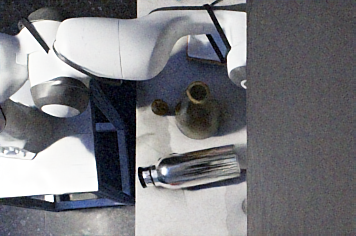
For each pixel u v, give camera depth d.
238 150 1.174
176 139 1.156
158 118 1.147
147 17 0.733
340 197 0.194
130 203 1.869
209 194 1.171
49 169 1.241
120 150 1.887
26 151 1.215
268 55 0.400
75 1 1.997
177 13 0.760
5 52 0.717
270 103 0.389
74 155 1.259
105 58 0.697
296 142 0.283
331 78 0.207
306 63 0.256
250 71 0.545
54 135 1.248
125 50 0.699
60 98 0.734
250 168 0.543
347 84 0.185
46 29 0.732
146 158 1.135
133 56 0.708
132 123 2.036
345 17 0.187
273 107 0.372
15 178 1.218
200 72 1.180
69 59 0.693
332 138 0.206
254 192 0.503
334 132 0.203
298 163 0.277
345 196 0.187
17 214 1.898
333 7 0.204
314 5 0.239
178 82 1.164
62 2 1.982
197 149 1.169
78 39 0.676
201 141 1.172
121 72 0.728
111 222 1.993
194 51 1.155
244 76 0.792
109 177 2.000
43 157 1.238
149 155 1.137
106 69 0.715
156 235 1.132
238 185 1.192
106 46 0.688
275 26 0.363
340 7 0.194
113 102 2.019
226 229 1.179
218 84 1.191
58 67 0.723
